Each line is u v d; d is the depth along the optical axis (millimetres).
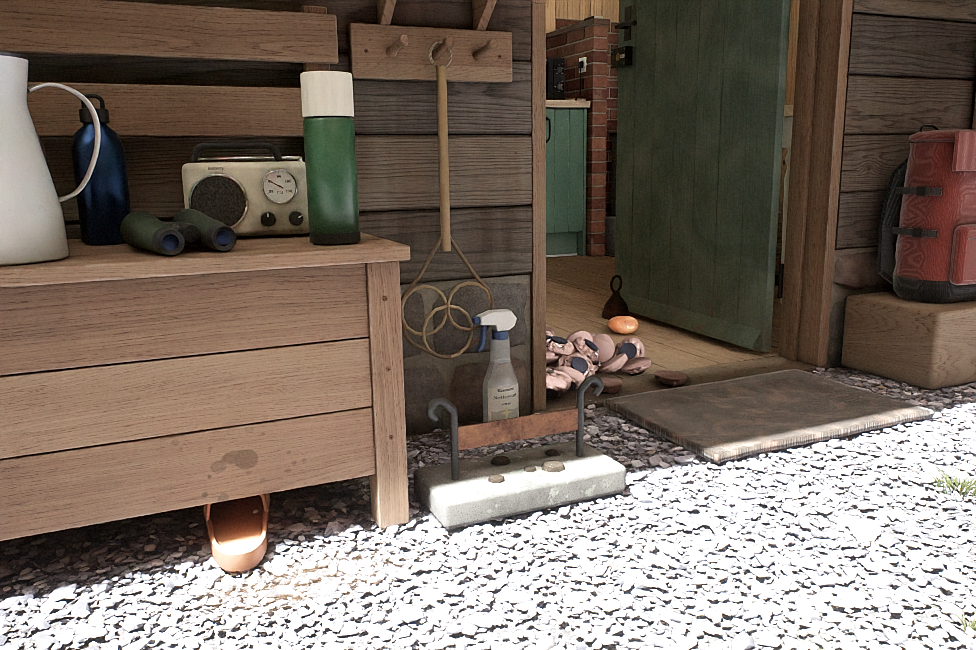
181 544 1224
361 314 1180
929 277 1978
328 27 1420
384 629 985
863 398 1820
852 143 2081
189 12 1324
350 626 993
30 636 1000
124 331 1050
